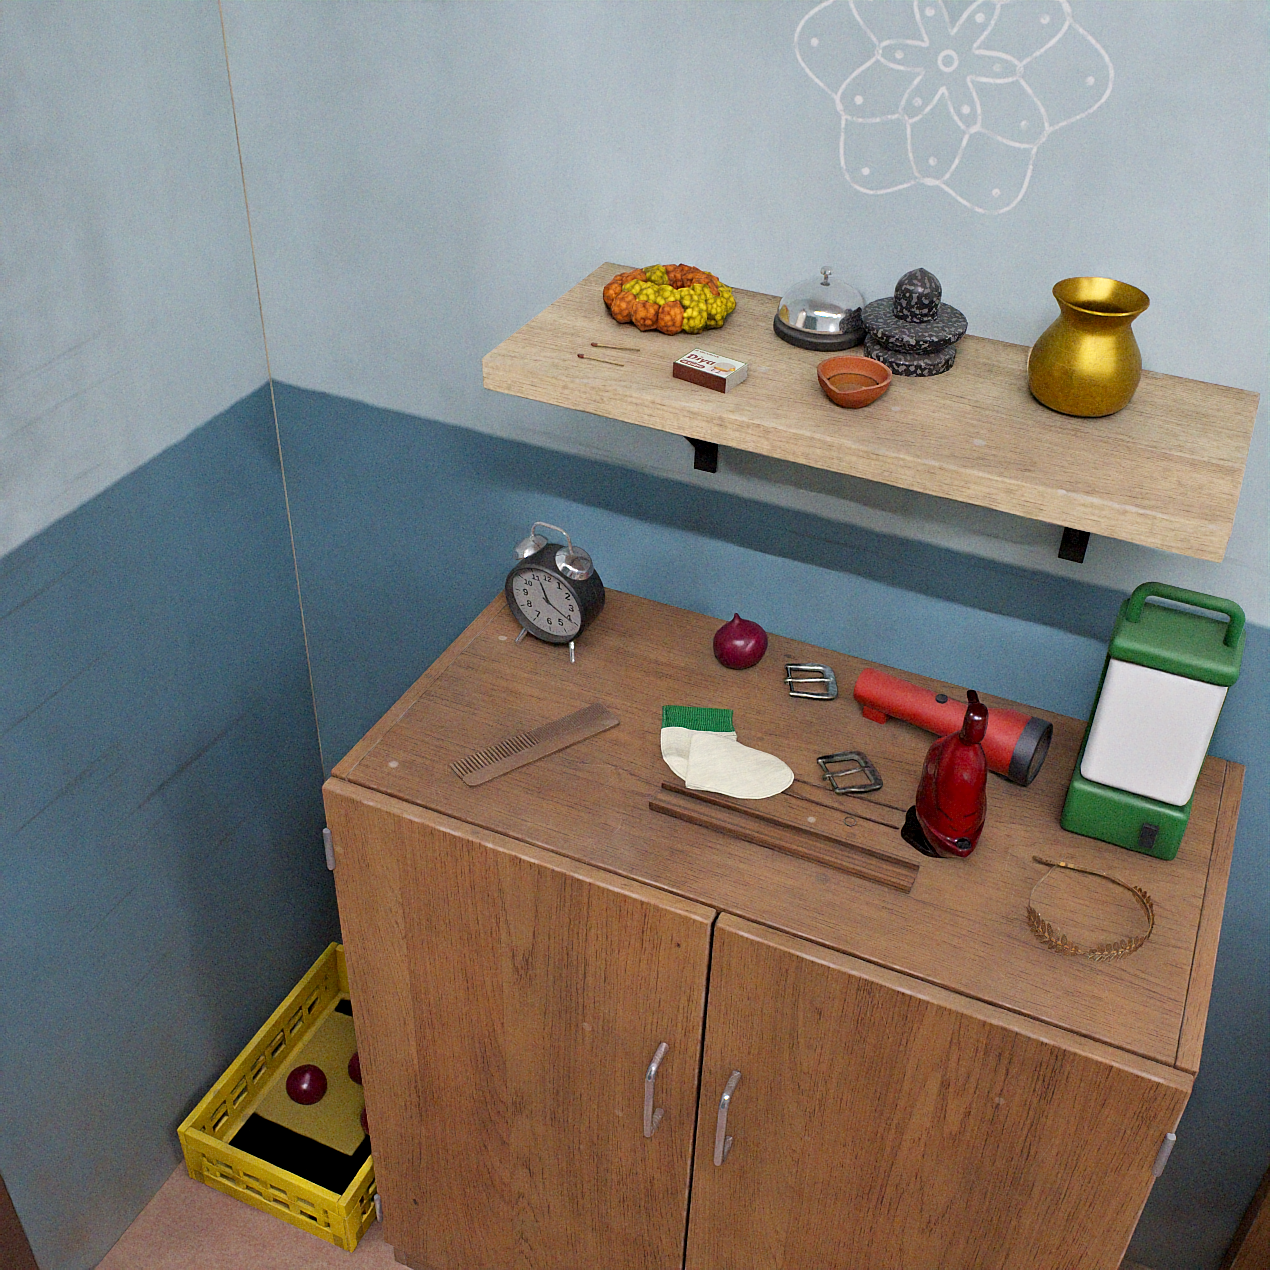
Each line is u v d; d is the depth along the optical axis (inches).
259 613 70.40
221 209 59.90
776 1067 50.89
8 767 57.01
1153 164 45.68
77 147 51.80
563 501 62.98
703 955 49.26
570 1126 58.44
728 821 51.82
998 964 46.97
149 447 59.70
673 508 60.73
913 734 56.37
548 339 49.69
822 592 59.88
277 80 57.45
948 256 50.02
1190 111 44.42
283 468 69.01
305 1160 77.30
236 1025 78.97
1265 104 43.47
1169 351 48.63
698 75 50.23
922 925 48.25
